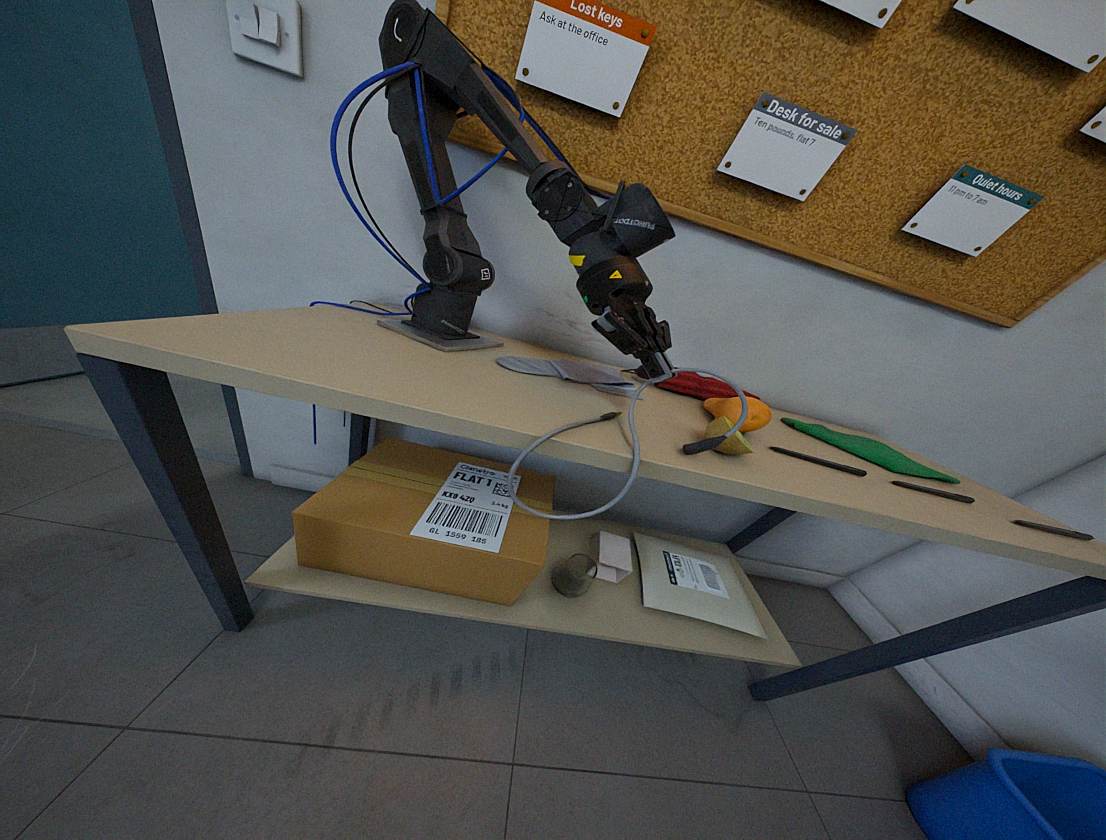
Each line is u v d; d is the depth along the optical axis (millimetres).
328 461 836
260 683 516
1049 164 422
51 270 930
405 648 614
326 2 368
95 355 232
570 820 471
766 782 574
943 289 519
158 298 1200
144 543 660
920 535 321
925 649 499
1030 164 423
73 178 895
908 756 679
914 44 364
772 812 540
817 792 581
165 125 440
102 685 470
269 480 893
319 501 490
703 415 461
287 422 760
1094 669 633
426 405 256
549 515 285
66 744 416
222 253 537
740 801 541
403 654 604
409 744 498
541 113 412
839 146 409
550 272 534
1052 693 663
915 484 427
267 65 397
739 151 416
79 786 391
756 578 1063
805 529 930
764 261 511
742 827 513
